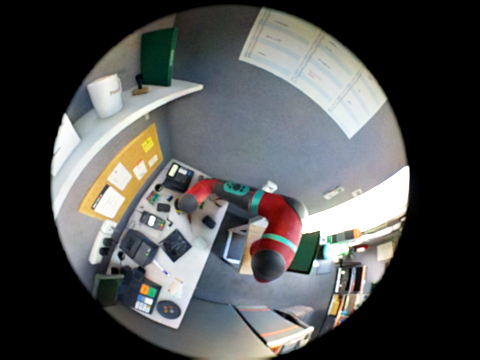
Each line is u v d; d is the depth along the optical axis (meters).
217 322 0.469
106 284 0.149
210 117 0.502
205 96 0.411
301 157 0.503
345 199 0.565
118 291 0.197
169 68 0.200
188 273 0.522
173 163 0.785
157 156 0.666
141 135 0.427
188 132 0.626
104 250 0.268
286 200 0.285
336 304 0.782
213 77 0.327
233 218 1.571
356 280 0.862
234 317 0.596
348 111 0.215
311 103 0.285
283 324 0.453
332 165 0.442
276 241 0.204
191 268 0.545
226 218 1.539
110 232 0.349
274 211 0.286
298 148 0.471
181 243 0.547
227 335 0.310
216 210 0.797
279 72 0.242
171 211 0.685
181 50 0.222
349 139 0.294
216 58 0.253
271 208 0.299
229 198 0.401
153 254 0.460
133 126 0.354
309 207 0.821
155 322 0.227
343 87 0.161
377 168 0.264
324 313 0.805
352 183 0.442
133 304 0.227
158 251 0.527
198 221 0.716
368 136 0.216
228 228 1.475
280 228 0.227
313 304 0.997
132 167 0.461
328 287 1.257
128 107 0.159
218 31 0.149
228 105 0.424
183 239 0.557
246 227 0.934
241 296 1.008
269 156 0.583
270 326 0.449
